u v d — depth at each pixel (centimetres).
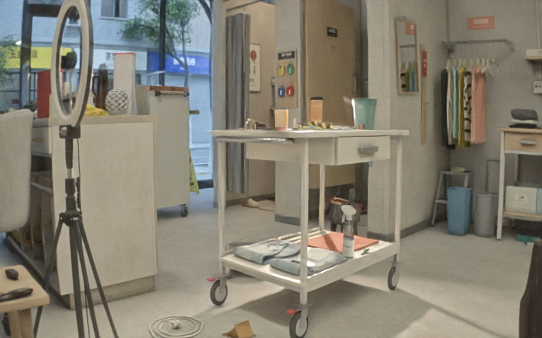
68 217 132.8
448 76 422.5
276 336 218.5
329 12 472.5
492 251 344.9
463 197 396.1
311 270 226.0
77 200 137.2
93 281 245.7
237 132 235.0
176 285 288.7
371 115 275.8
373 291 275.7
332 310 249.1
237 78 531.7
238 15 527.1
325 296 270.7
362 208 534.8
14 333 113.0
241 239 409.4
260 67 599.1
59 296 253.0
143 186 267.6
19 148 204.0
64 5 132.1
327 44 472.3
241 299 267.3
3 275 110.2
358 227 451.5
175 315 241.5
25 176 211.3
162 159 476.0
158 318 236.3
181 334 216.9
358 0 547.4
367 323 229.9
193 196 649.8
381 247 272.0
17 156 202.6
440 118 457.0
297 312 212.0
